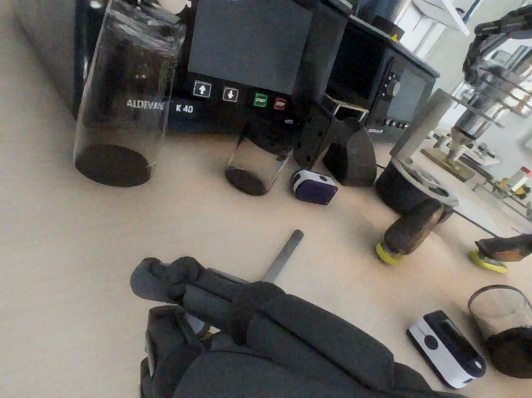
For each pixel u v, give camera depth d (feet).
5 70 1.065
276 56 1.346
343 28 1.620
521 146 10.456
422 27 5.010
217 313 0.276
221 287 0.297
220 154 1.296
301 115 1.652
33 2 1.111
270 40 1.285
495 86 1.362
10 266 0.585
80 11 0.829
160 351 0.270
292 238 1.048
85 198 0.792
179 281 0.309
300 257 1.004
